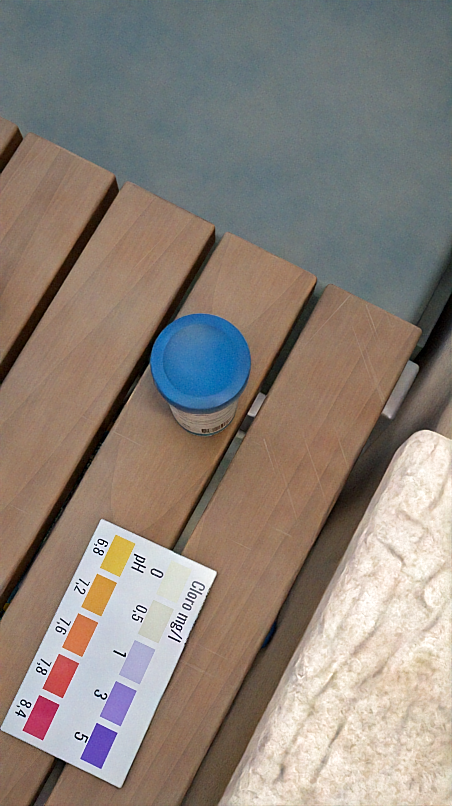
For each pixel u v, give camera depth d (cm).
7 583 49.8
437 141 78.1
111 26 80.4
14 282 53.5
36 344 52.6
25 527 50.3
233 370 42.6
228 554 50.0
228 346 42.9
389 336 52.8
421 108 78.8
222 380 42.5
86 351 52.5
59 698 48.1
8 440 51.4
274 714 24.7
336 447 51.3
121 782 47.2
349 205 76.7
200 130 78.2
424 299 75.2
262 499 50.7
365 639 24.8
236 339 42.8
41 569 49.8
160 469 51.0
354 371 52.3
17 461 51.1
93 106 78.7
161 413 51.7
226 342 42.9
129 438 51.4
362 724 24.3
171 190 77.0
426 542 25.4
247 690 92.6
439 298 79.7
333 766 24.1
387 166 77.5
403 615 25.0
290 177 77.3
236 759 67.3
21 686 48.2
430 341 93.6
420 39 80.2
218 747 91.3
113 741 47.6
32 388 52.0
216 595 49.5
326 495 50.7
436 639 24.8
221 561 49.9
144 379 52.2
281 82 79.3
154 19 80.6
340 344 52.7
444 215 76.6
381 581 25.2
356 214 76.6
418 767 24.1
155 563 49.6
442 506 25.6
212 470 51.2
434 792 24.0
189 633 48.9
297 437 51.5
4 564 49.8
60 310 53.1
